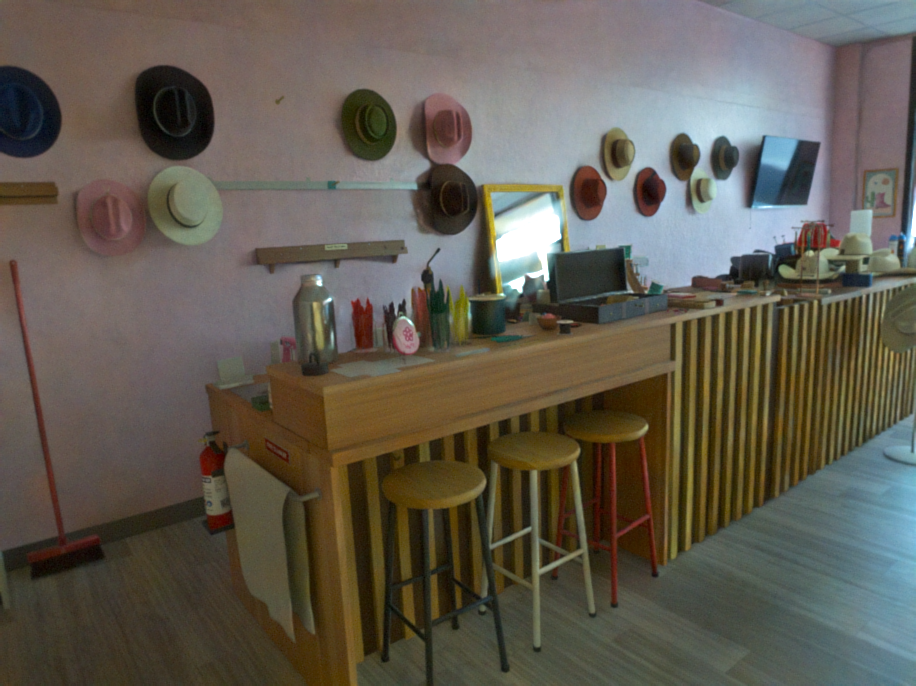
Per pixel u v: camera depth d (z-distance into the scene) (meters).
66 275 2.650
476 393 1.794
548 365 1.958
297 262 3.274
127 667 2.014
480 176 3.928
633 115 4.737
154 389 2.920
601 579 2.414
